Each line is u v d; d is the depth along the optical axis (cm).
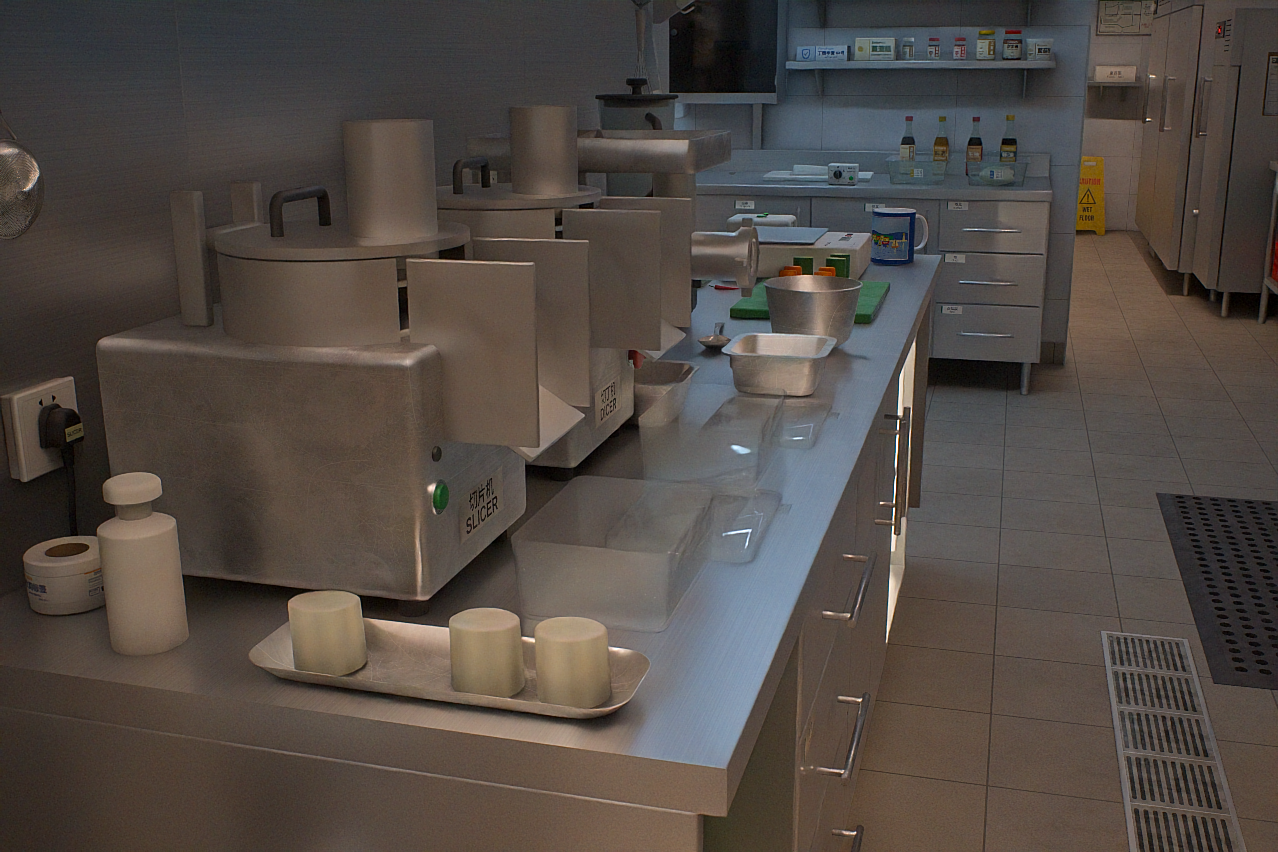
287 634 112.8
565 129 156.6
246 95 159.5
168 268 147.0
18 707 111.3
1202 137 744.8
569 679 100.6
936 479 434.9
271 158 165.9
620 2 304.2
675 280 167.4
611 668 107.6
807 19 590.9
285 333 115.2
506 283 112.5
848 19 586.0
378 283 114.7
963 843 231.5
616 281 153.8
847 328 227.4
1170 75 818.2
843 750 196.7
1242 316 710.2
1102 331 672.3
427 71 207.9
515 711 102.3
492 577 129.2
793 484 157.0
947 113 584.9
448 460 119.2
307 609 105.6
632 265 152.8
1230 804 241.7
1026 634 316.3
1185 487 424.5
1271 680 289.0
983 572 355.2
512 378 114.6
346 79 183.0
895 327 249.7
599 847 98.5
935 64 556.2
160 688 106.3
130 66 138.1
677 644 113.9
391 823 103.3
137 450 121.5
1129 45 1039.7
